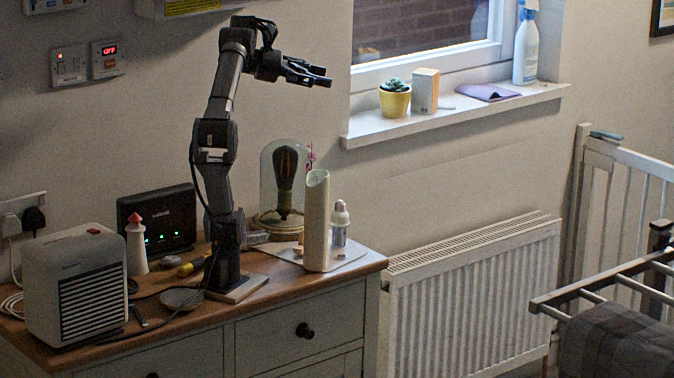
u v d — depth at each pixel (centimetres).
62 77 301.8
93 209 318.6
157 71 318.9
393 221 384.0
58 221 313.3
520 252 405.9
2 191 301.5
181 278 313.9
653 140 452.3
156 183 328.1
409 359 387.4
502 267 402.6
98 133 313.4
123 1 307.3
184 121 328.1
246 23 309.3
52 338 275.6
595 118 428.8
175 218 324.2
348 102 360.1
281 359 317.3
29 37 294.6
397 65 386.0
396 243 387.4
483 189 404.4
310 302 317.9
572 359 186.9
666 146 458.1
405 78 389.5
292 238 334.3
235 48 298.6
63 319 274.7
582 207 429.6
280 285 312.2
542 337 425.3
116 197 321.8
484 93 393.2
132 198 316.0
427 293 384.6
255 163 346.0
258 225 337.5
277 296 308.5
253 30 303.8
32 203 306.2
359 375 335.9
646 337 181.8
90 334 281.3
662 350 178.3
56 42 299.3
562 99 415.7
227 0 314.8
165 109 323.5
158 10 303.5
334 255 327.8
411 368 389.8
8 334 286.3
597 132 418.1
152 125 322.5
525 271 410.1
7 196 302.7
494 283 402.4
